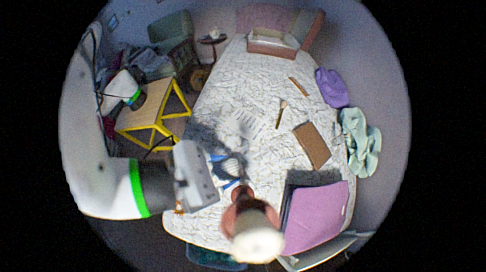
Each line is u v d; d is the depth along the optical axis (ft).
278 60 2.171
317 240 0.386
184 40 2.970
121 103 4.278
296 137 1.193
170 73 3.337
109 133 2.887
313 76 1.903
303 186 0.878
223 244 0.653
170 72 3.236
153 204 0.303
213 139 1.259
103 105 0.808
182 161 0.407
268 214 0.311
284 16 2.417
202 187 0.377
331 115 1.379
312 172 1.000
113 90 0.938
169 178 0.421
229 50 2.470
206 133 1.300
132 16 1.710
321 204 0.599
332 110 1.434
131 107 1.472
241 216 0.274
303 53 2.581
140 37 3.332
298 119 1.355
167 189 0.383
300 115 1.393
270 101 1.520
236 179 0.892
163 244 1.371
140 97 1.536
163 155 2.965
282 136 1.247
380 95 0.471
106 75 2.546
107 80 2.754
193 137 1.279
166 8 2.222
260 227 0.168
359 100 1.027
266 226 0.173
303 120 1.343
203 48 4.605
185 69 3.705
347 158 0.997
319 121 1.326
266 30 2.940
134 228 1.383
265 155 1.145
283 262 0.382
